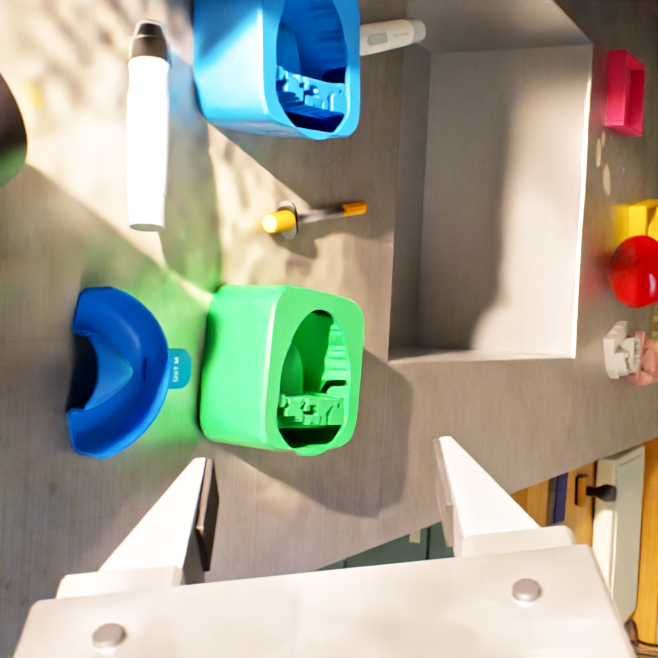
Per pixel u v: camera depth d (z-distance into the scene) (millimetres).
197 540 254
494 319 1164
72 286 425
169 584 219
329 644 192
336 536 649
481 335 1170
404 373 727
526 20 1049
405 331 1174
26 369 405
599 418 1247
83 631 195
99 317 439
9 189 392
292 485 596
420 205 1191
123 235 452
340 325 557
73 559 435
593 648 191
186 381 489
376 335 684
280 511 586
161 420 483
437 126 1191
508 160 1158
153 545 239
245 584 207
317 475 622
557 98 1136
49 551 422
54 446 421
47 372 415
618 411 1337
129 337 457
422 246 1198
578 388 1152
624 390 1361
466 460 276
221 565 535
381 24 623
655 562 1878
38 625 196
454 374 813
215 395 503
